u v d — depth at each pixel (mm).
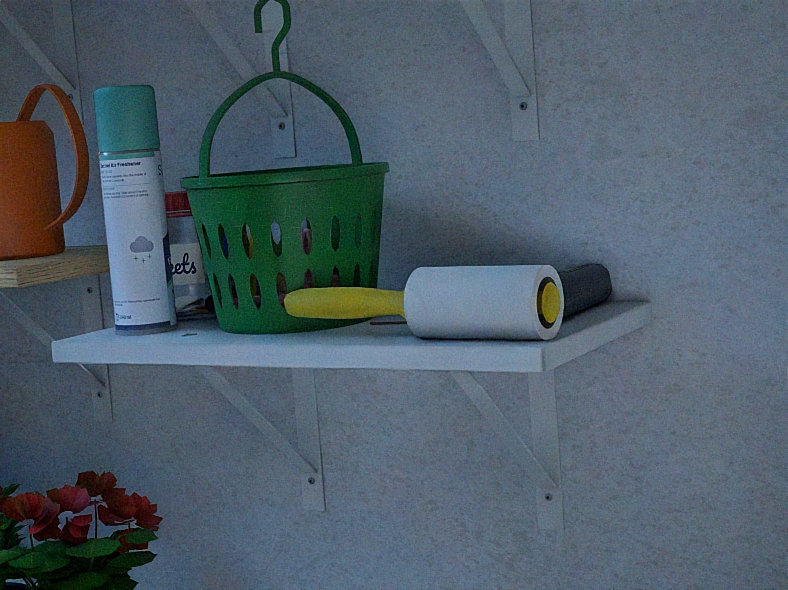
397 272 1231
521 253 1170
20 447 1488
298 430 1303
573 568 1185
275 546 1338
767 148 1058
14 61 1419
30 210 1280
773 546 1097
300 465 1291
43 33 1395
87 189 1394
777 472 1088
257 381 1322
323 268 1081
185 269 1198
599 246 1135
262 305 1085
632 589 1161
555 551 1192
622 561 1162
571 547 1184
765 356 1080
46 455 1471
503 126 1163
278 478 1326
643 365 1130
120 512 1314
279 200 1061
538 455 1184
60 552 1267
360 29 1217
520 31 1141
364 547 1288
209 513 1373
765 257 1070
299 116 1260
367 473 1275
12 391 1482
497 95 1162
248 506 1348
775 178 1058
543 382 1173
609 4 1104
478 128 1174
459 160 1187
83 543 1247
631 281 1126
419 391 1237
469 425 1216
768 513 1096
